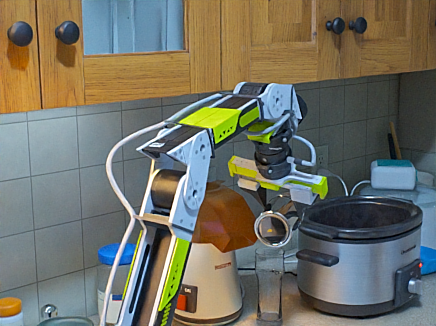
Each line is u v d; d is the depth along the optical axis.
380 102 2.114
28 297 1.402
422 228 1.817
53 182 1.406
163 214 1.012
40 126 1.370
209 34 1.211
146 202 0.984
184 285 1.432
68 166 1.424
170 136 0.999
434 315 1.497
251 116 1.078
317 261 1.434
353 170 2.068
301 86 1.866
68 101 1.044
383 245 1.442
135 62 1.116
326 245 1.455
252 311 1.526
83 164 1.447
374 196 1.694
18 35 0.945
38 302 1.419
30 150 1.363
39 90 1.010
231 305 1.451
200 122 1.026
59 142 1.403
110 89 1.091
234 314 1.455
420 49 1.651
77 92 1.052
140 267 0.995
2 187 1.334
